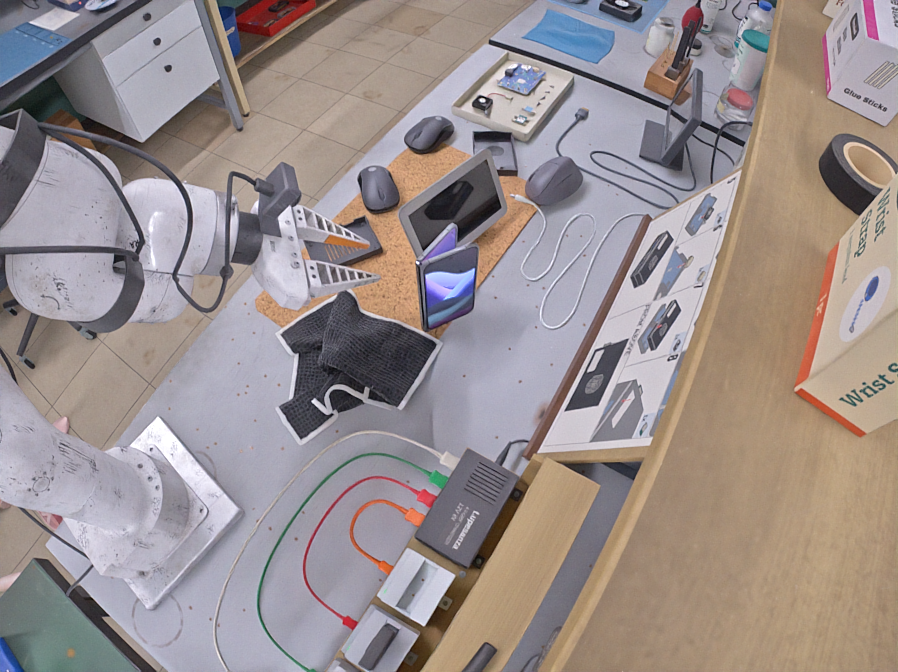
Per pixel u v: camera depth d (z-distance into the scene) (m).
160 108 1.630
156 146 2.061
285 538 0.568
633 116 0.945
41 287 0.274
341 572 0.551
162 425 0.612
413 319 0.710
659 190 0.845
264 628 0.508
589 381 0.611
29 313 1.627
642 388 0.502
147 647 0.488
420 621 0.482
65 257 0.280
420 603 0.492
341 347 0.645
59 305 0.289
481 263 0.757
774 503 0.161
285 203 0.416
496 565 0.444
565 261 0.766
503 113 0.929
